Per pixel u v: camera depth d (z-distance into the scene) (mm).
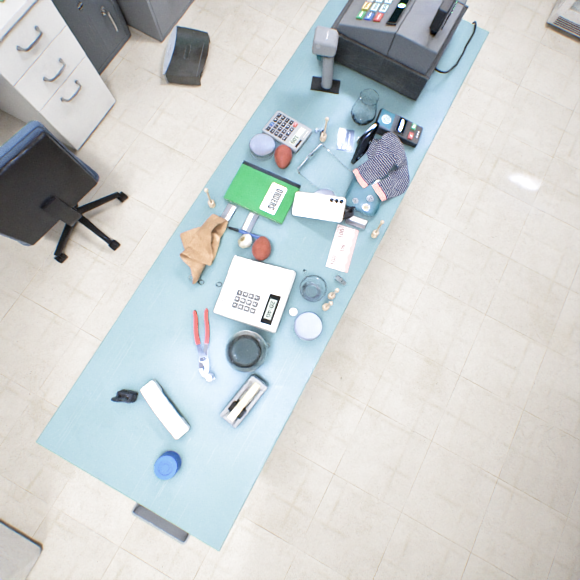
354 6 1101
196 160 2093
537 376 1937
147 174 2059
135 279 1931
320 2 2372
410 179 1142
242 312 983
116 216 1998
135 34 2247
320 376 1878
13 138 1104
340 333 1929
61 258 1890
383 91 1205
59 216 1437
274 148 1114
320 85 1192
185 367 988
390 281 2003
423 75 1101
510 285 2035
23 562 1507
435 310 1983
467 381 1912
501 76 2326
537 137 2245
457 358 1934
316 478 1775
